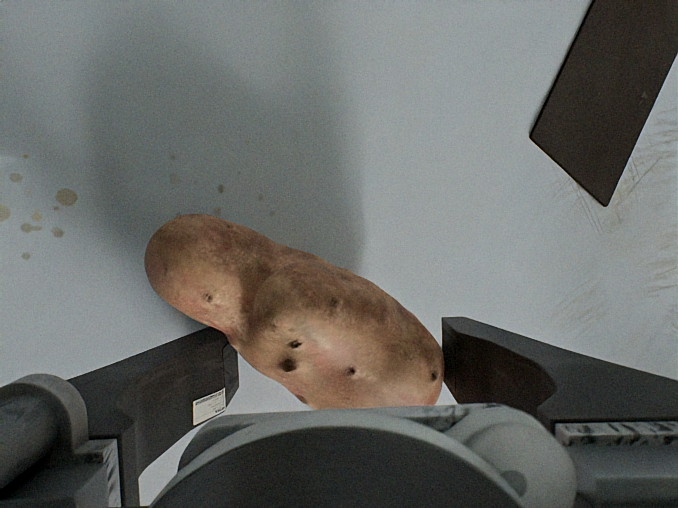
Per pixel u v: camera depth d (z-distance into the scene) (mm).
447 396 219
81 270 135
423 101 184
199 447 52
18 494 61
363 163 175
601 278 264
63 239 131
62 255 132
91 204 133
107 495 68
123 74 132
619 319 281
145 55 133
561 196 235
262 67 150
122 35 130
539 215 229
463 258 209
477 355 123
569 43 219
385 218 184
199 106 143
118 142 134
